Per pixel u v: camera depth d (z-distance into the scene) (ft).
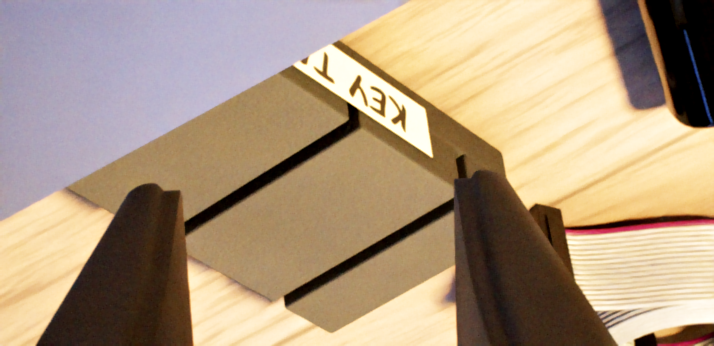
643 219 1.403
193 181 1.214
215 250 1.271
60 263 1.376
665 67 1.211
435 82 1.265
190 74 0.760
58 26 0.732
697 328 1.520
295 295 1.328
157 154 1.190
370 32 1.222
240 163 1.205
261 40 0.749
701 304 1.346
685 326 1.516
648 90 1.292
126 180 1.207
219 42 0.748
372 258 1.295
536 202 1.375
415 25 1.221
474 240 0.360
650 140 1.333
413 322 1.476
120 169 1.198
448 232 1.281
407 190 1.242
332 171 1.220
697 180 1.373
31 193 0.807
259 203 1.237
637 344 1.411
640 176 1.363
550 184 1.360
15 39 0.735
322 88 1.175
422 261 1.303
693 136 1.334
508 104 1.289
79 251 1.368
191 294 1.420
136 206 0.374
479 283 0.345
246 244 1.269
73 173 0.800
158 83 0.762
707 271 1.357
